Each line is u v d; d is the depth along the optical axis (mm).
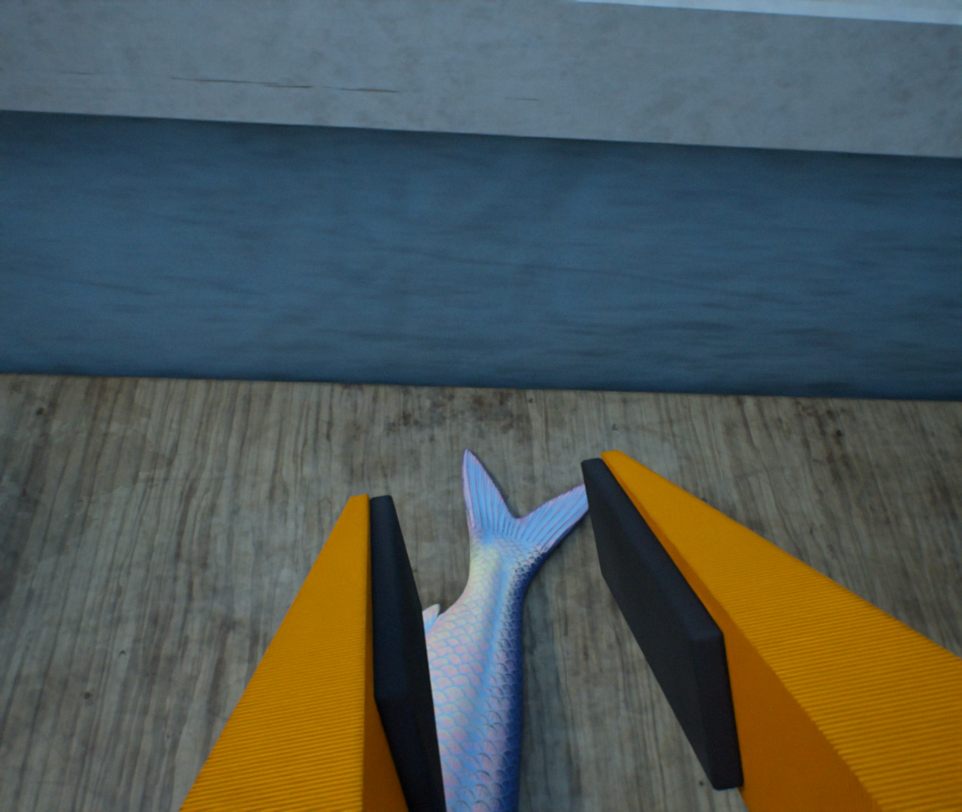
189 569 243
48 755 212
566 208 231
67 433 266
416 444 272
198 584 241
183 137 211
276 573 244
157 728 218
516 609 234
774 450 281
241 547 248
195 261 246
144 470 260
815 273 254
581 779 218
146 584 239
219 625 234
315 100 196
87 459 261
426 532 255
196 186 223
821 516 268
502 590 236
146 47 184
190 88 193
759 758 58
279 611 238
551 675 233
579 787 217
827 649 52
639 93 196
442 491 263
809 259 249
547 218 234
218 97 195
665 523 71
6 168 217
